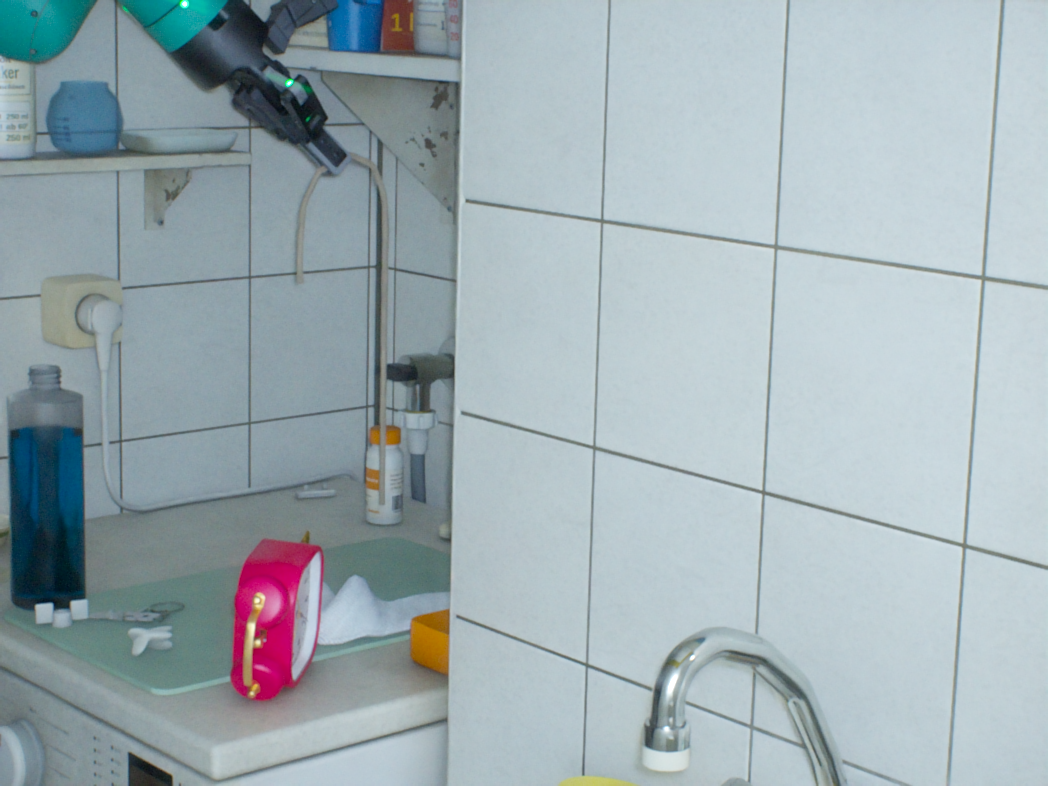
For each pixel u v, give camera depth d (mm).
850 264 1222
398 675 1596
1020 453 1147
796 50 1235
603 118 1365
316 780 1500
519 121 1425
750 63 1263
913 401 1199
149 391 2086
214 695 1541
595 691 1430
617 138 1356
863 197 1210
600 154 1370
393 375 2102
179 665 1592
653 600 1378
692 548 1345
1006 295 1143
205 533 1982
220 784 1448
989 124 1140
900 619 1223
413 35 1934
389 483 2019
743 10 1263
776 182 1260
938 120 1164
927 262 1181
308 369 2212
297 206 2168
